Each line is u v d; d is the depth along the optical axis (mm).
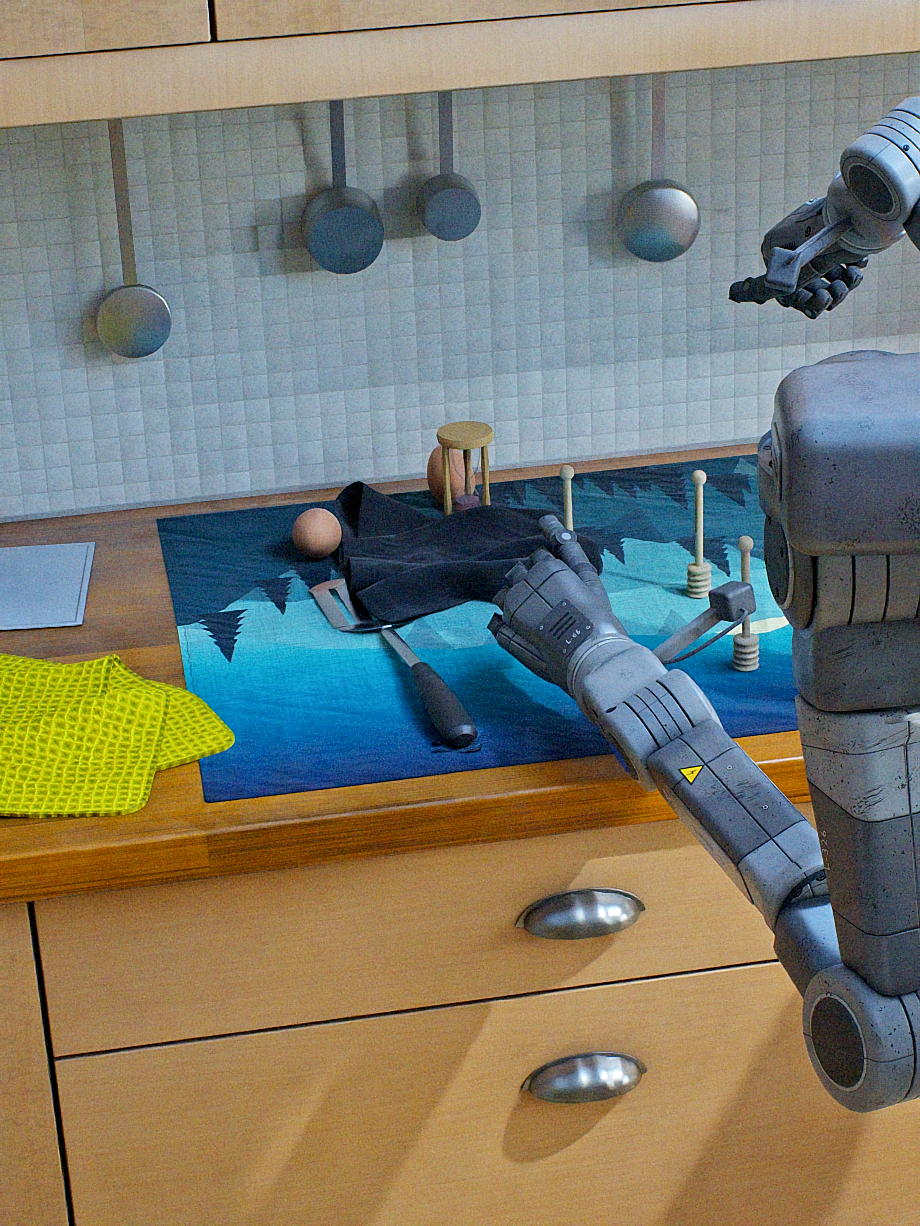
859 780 1537
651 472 2396
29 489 2346
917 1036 1554
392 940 1911
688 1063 2006
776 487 1409
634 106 2300
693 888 1940
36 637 2127
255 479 2382
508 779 1877
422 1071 1964
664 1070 2005
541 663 1912
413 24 1899
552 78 1938
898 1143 2077
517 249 2336
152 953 1878
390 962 1918
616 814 1881
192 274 2291
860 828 1543
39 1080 1906
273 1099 1950
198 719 1974
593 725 1946
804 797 1904
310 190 2278
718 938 1963
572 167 2313
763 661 2031
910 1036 1552
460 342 2363
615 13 1926
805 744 1579
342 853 1853
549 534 1976
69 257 2264
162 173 2248
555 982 1952
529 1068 1981
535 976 1947
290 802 1859
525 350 2377
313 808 1850
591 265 2355
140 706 1961
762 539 2245
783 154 2344
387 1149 1988
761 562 2201
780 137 2337
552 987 1954
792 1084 2033
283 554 2259
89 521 2346
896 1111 2063
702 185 2343
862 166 1762
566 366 2392
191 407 2342
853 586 1503
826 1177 2078
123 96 1885
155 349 2281
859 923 1558
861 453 1354
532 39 1922
